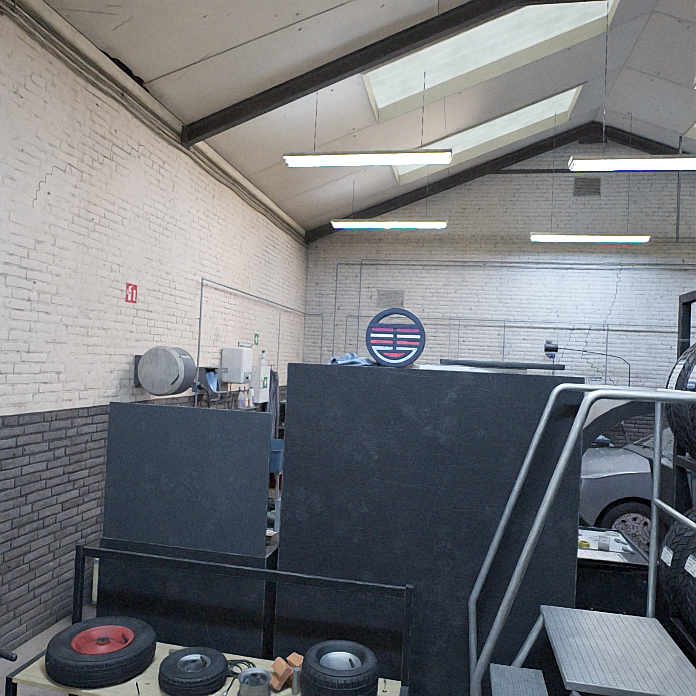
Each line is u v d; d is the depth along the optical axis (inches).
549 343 342.85
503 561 87.83
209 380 223.01
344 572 92.66
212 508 97.56
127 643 87.34
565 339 341.39
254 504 96.09
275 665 84.05
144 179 181.25
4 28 124.01
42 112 136.43
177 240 204.08
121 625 92.56
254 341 284.48
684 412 86.43
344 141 256.55
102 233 161.55
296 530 94.46
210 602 97.06
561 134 333.05
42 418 141.29
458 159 327.25
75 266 150.90
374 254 366.04
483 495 88.72
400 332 97.18
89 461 160.18
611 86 289.97
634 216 335.85
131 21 148.30
